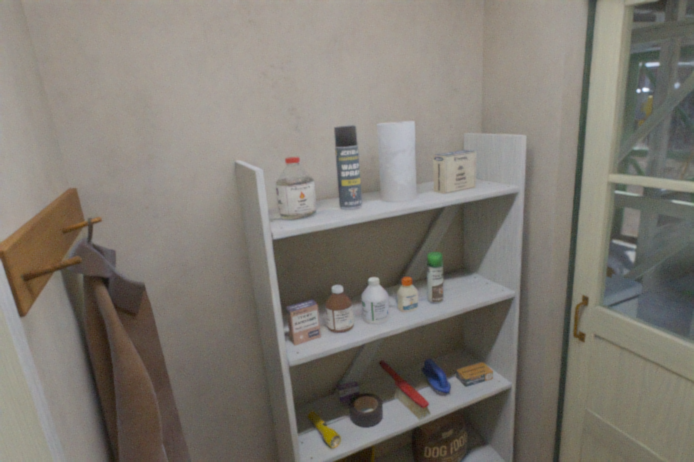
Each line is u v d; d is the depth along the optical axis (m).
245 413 1.490
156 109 1.163
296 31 1.266
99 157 1.133
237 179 1.262
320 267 1.479
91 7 1.053
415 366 1.716
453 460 1.638
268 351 1.322
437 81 1.501
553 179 1.374
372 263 1.563
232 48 1.205
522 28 1.377
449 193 1.341
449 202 1.263
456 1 1.460
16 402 0.462
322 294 1.507
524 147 1.334
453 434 1.628
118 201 1.176
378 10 1.354
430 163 1.567
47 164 0.941
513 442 1.799
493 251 1.536
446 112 1.545
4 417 0.428
